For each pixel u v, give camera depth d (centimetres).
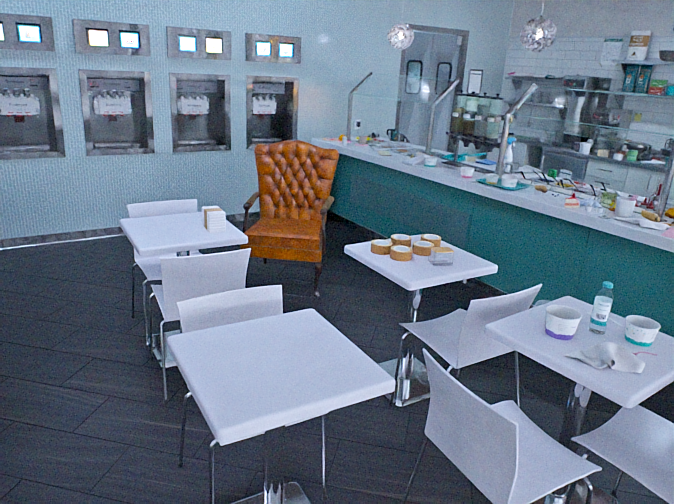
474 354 242.1
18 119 469.5
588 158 580.4
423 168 457.9
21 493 214.1
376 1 595.0
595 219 329.8
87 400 273.3
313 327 198.2
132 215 336.5
